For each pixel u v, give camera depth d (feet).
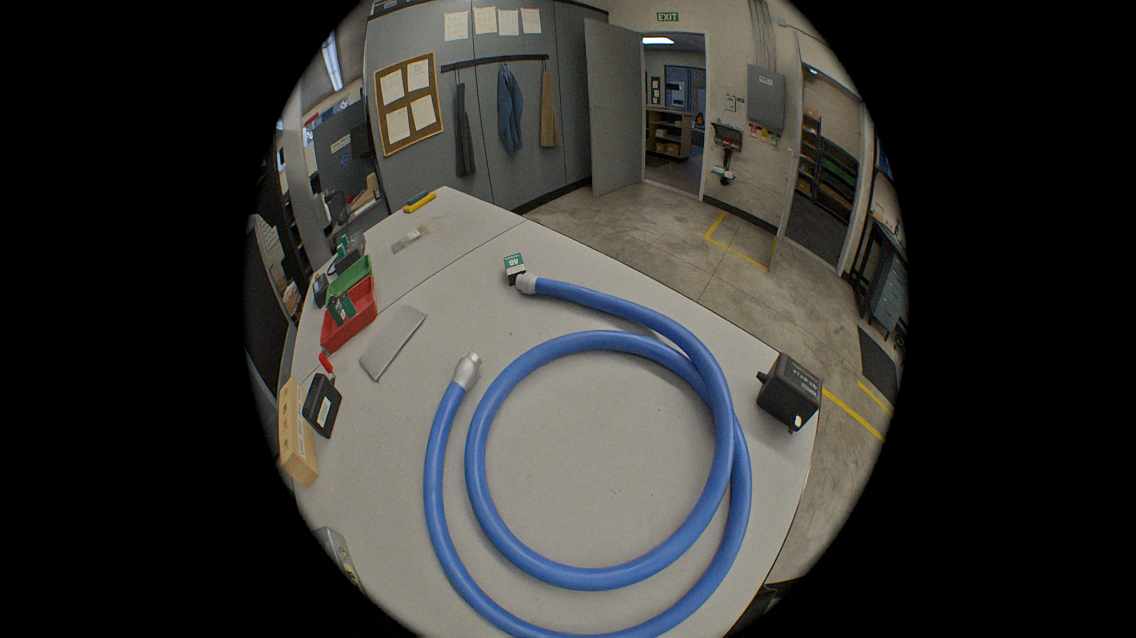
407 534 0.383
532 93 7.398
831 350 3.689
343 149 6.484
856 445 1.787
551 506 0.499
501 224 1.598
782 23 2.672
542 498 0.515
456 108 5.820
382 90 3.808
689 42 13.924
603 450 0.601
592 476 0.552
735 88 6.113
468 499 0.499
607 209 9.164
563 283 0.995
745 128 6.707
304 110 4.544
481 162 7.277
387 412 0.663
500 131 7.076
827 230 8.450
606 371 0.781
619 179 10.515
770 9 2.645
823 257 6.541
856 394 2.575
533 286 1.018
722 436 0.491
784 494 0.379
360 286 1.122
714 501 0.396
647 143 15.794
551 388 0.750
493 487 0.531
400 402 0.699
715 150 8.139
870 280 3.933
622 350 0.807
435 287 1.163
